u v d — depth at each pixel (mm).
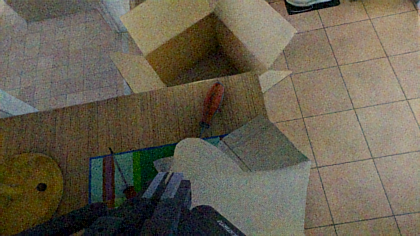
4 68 1690
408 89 1321
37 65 1667
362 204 1169
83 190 411
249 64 1254
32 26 1787
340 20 1507
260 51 1119
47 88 1596
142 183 403
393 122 1274
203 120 405
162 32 1200
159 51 1254
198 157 233
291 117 1346
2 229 389
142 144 426
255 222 259
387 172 1201
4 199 401
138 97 456
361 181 1201
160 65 1338
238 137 405
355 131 1282
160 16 1161
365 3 1526
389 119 1282
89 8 1765
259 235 256
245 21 1138
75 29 1730
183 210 141
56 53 1681
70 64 1638
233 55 1368
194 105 438
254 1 1087
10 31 1796
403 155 1218
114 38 1665
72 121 456
